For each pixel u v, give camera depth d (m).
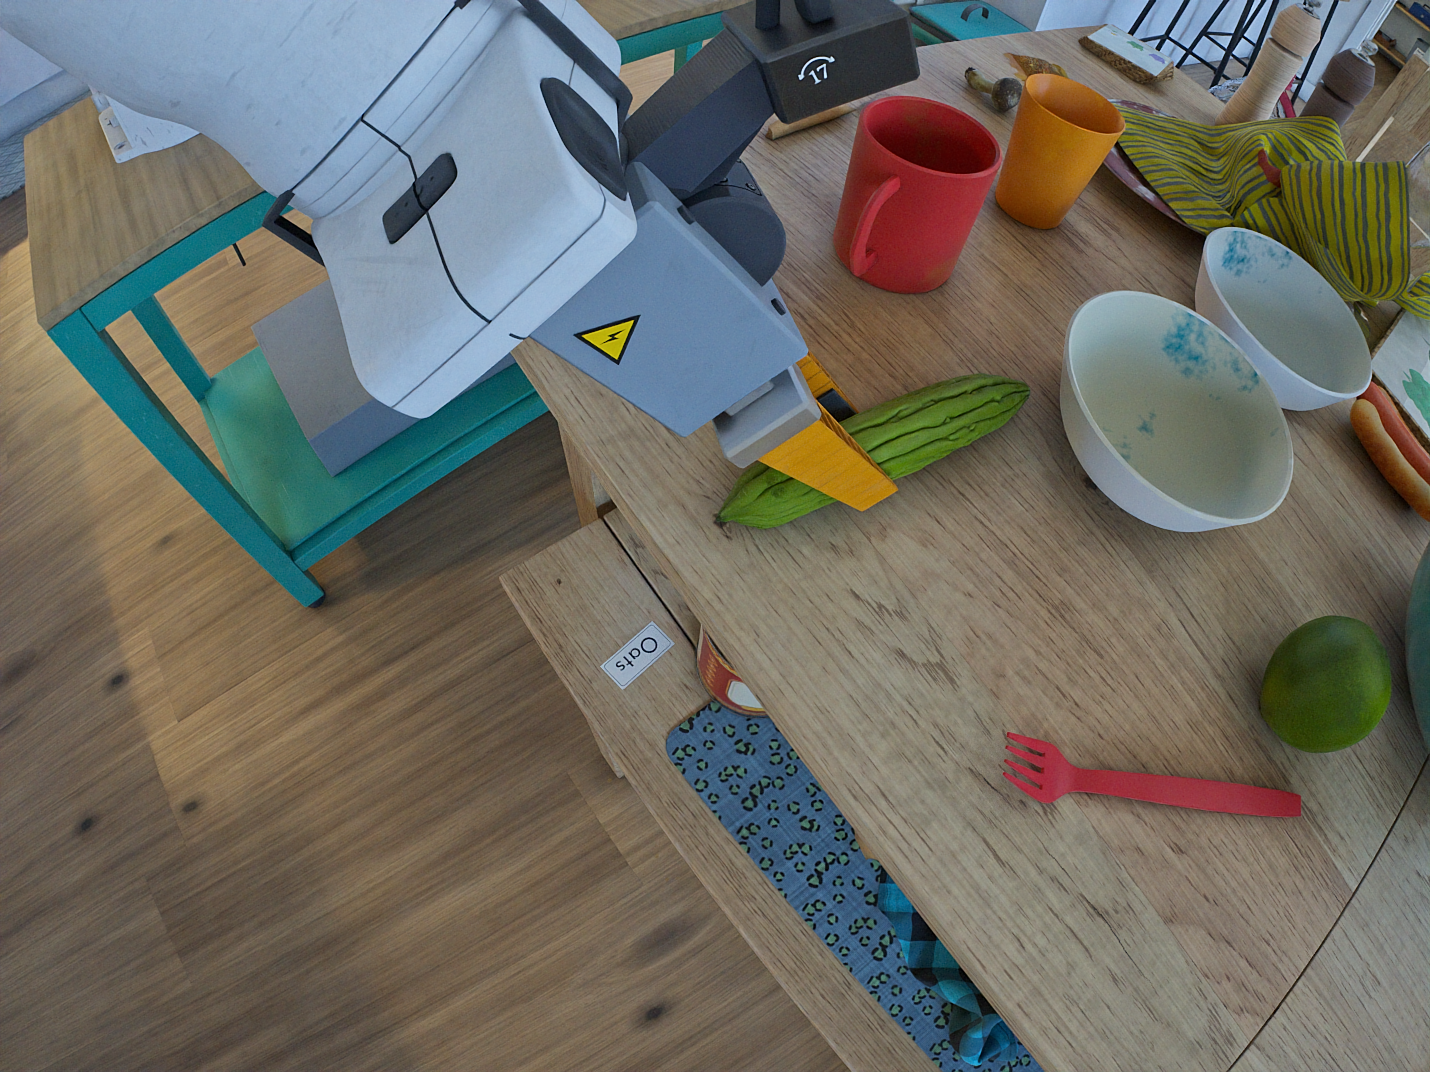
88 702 0.954
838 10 0.168
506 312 0.132
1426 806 0.322
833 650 0.340
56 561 1.050
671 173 0.197
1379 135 0.796
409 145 0.136
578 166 0.123
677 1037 0.868
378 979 0.854
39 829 0.846
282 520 0.979
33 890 0.801
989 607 0.356
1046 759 0.316
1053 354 0.435
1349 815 0.319
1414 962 0.279
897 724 0.327
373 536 1.143
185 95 0.111
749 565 0.355
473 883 0.934
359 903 0.898
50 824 0.854
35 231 0.500
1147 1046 0.265
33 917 0.782
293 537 0.970
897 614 0.351
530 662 1.082
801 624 0.344
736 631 0.340
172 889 0.855
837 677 0.335
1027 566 0.368
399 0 0.115
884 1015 0.522
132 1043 0.735
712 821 0.584
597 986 0.890
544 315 0.137
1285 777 0.327
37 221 0.506
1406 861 0.307
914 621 0.350
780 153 0.497
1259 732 0.338
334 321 1.019
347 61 0.118
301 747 0.983
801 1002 0.524
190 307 1.328
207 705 0.988
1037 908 0.294
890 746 0.323
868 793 0.313
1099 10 1.773
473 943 0.896
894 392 0.408
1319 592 0.381
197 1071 0.740
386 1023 0.827
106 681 0.975
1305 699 0.296
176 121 0.123
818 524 0.367
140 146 0.544
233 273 1.376
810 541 0.363
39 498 1.099
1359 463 0.434
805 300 0.432
